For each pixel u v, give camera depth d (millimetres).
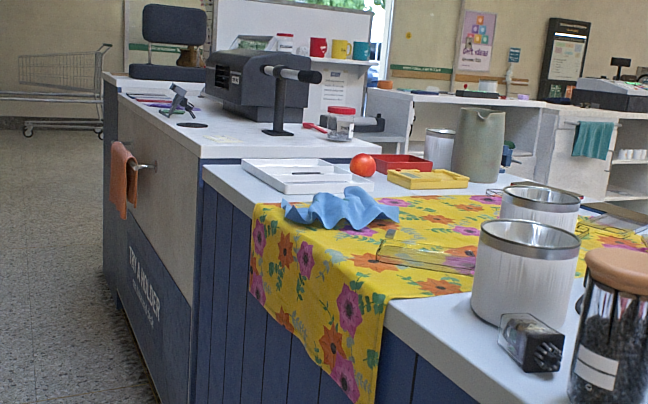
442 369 581
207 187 1300
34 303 2554
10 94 6729
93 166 5273
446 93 3350
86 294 2684
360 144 1532
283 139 1507
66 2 6752
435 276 748
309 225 923
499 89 9695
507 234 676
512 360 552
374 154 1459
